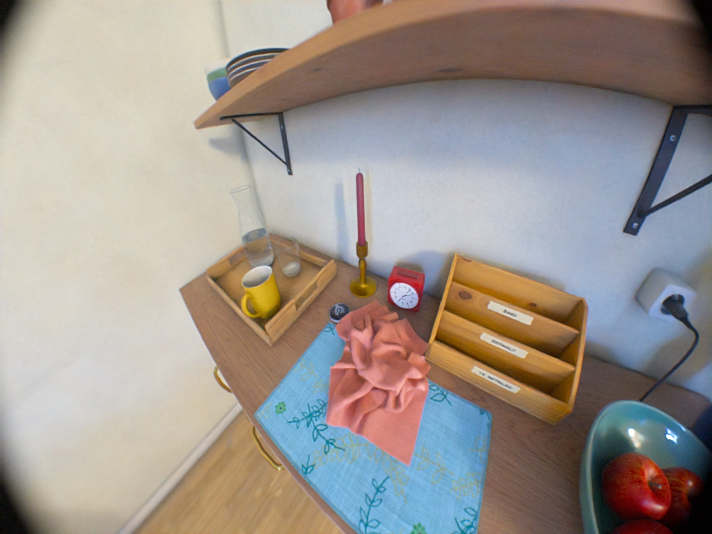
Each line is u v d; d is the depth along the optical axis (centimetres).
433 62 19.8
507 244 32.6
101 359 39.2
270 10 38.4
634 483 8.6
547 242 27.9
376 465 22.4
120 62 30.7
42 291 25.0
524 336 28.4
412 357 33.8
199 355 71.0
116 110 33.6
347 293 51.3
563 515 12.9
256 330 40.2
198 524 52.2
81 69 23.7
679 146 10.5
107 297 40.2
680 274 13.9
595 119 17.2
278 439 25.3
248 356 37.2
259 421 27.3
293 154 57.1
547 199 25.5
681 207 12.2
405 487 20.0
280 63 20.1
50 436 24.1
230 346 39.2
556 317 26.9
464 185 33.4
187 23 40.9
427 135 33.5
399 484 20.3
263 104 36.1
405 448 23.6
